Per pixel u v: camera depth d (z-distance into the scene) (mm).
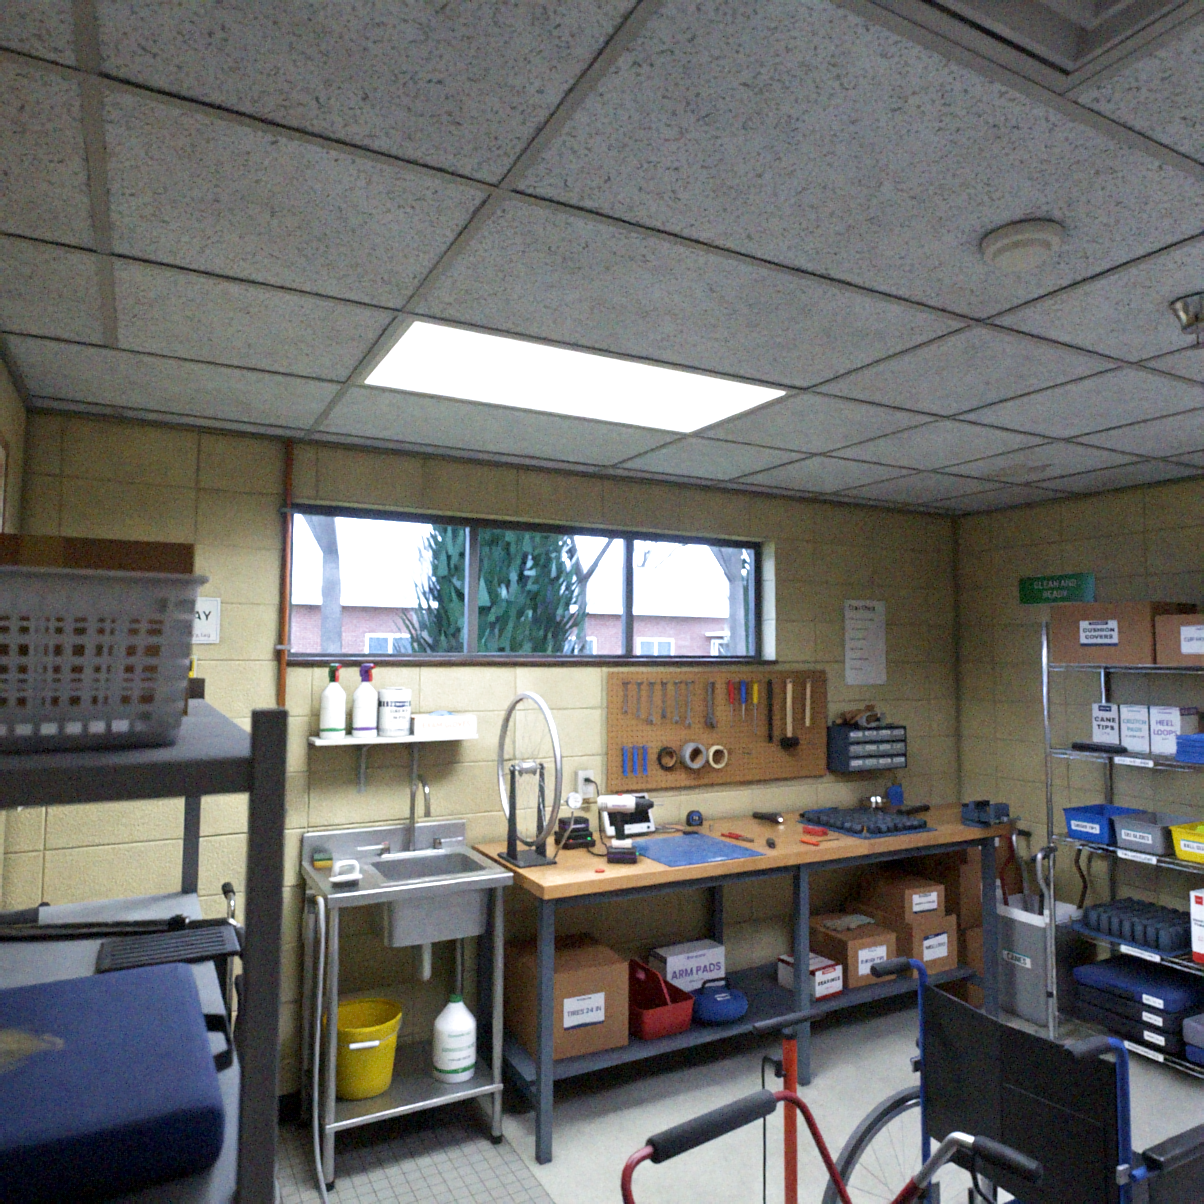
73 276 1831
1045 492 4177
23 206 1547
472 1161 2832
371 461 3337
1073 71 1173
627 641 3960
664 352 2274
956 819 4022
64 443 2857
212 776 710
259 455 3144
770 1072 3457
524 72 1183
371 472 3335
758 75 1187
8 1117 719
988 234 1630
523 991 3206
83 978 1026
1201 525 3746
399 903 2870
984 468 3656
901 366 2371
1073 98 1224
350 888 2782
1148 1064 3544
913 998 4213
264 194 1503
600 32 1106
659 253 1714
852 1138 2022
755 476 3848
